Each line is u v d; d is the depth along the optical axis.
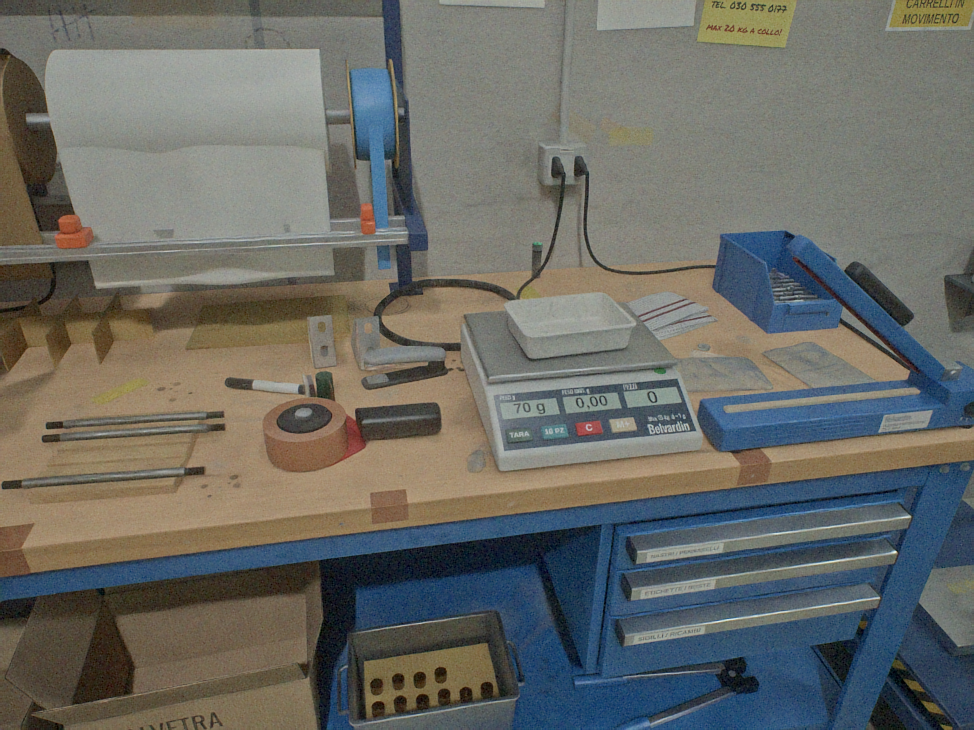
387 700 1.381
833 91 1.605
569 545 1.270
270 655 1.554
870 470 1.066
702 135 1.597
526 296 1.532
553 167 1.499
